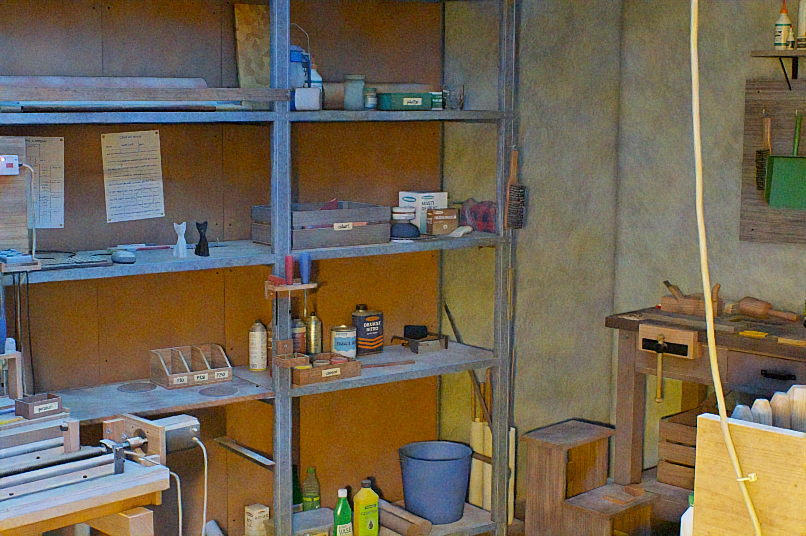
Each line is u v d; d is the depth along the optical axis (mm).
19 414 3409
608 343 5760
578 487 5125
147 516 3154
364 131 4816
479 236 4735
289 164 4157
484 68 5157
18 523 2862
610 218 5674
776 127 5074
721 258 5340
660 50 5452
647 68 5506
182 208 4412
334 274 4813
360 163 4823
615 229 5701
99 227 4242
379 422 5019
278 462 4267
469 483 5261
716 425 1469
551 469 4866
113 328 4314
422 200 4825
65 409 3457
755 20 5126
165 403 4055
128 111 3833
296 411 4785
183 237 4074
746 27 5157
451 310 5204
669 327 4811
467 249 5215
